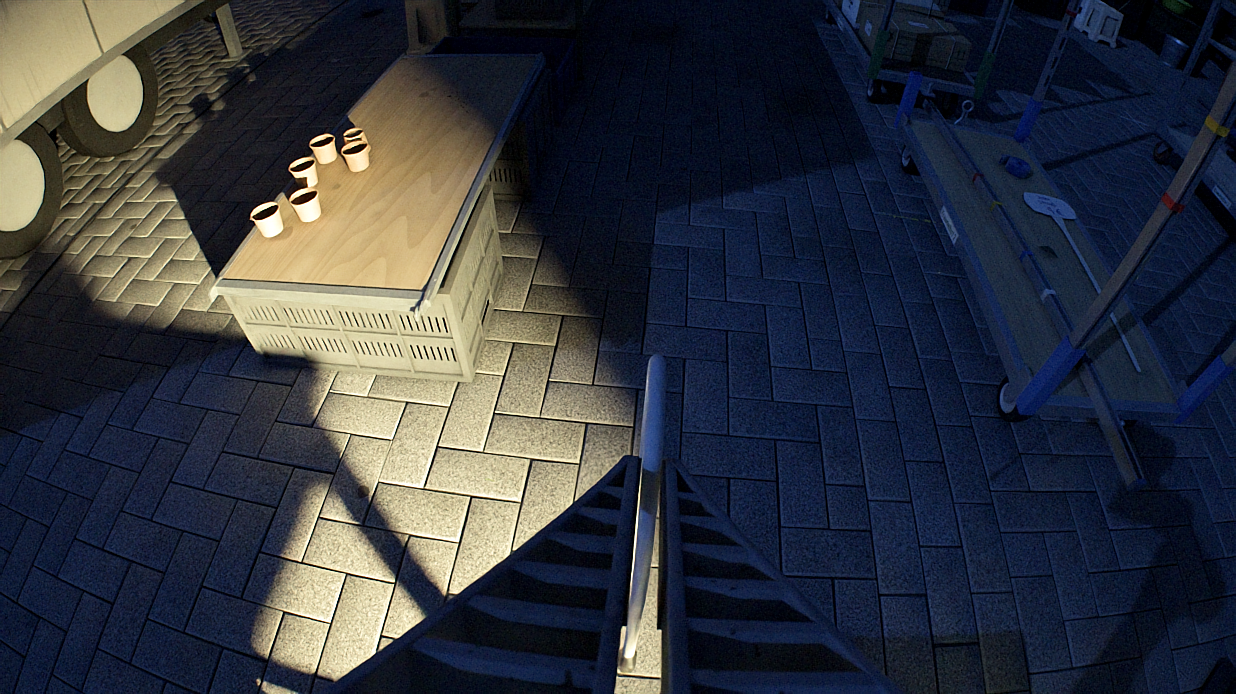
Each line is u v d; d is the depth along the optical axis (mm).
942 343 1556
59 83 1698
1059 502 1215
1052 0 4633
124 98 2134
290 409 1353
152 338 1488
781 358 1507
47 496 1115
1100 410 1134
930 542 1167
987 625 1031
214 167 2117
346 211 1341
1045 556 1125
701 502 141
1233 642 907
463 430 1338
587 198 1948
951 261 1803
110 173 2137
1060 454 1313
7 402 1289
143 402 1336
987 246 1539
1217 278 1860
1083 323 1003
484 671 78
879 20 2425
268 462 1252
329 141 1501
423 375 1422
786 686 76
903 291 1695
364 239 1269
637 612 190
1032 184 1802
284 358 1430
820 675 77
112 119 2089
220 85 2698
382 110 1695
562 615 91
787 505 1231
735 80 2636
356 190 1400
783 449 1326
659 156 2142
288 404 1362
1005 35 3676
